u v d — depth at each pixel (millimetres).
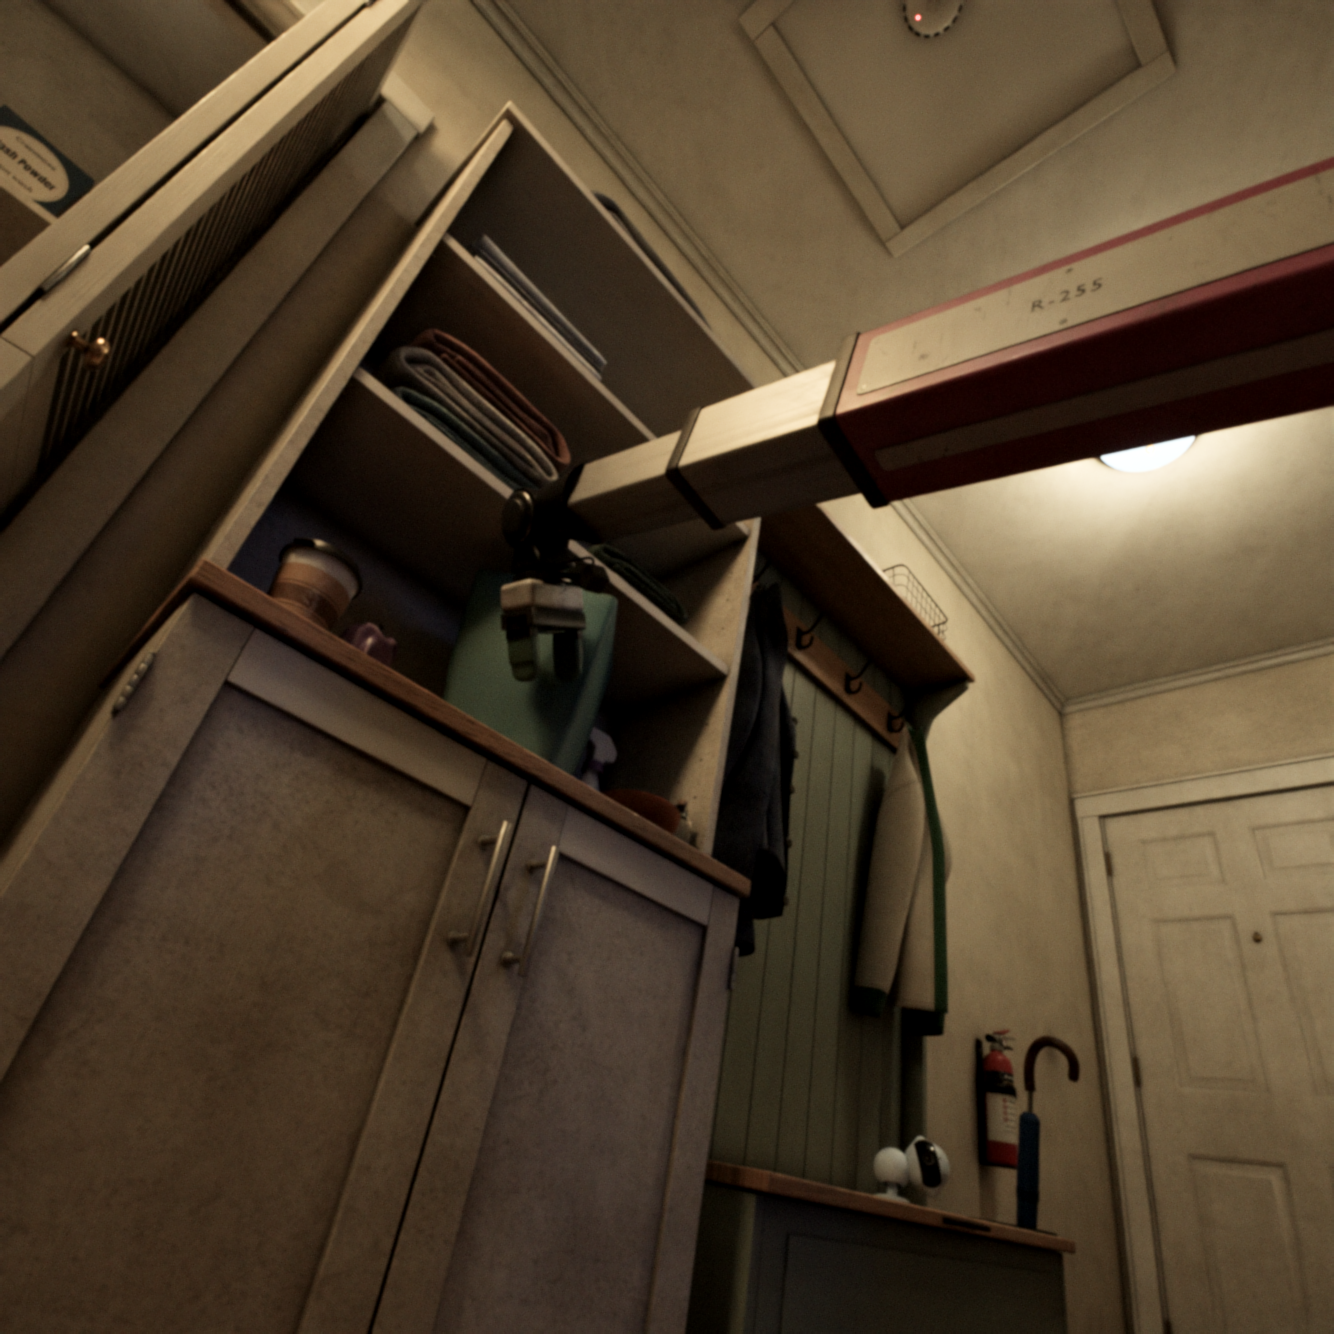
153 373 987
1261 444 2361
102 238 739
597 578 843
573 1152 748
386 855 695
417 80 1546
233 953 583
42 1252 458
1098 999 2927
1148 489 2577
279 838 631
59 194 1526
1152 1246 2454
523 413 1126
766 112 1876
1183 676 3313
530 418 1144
